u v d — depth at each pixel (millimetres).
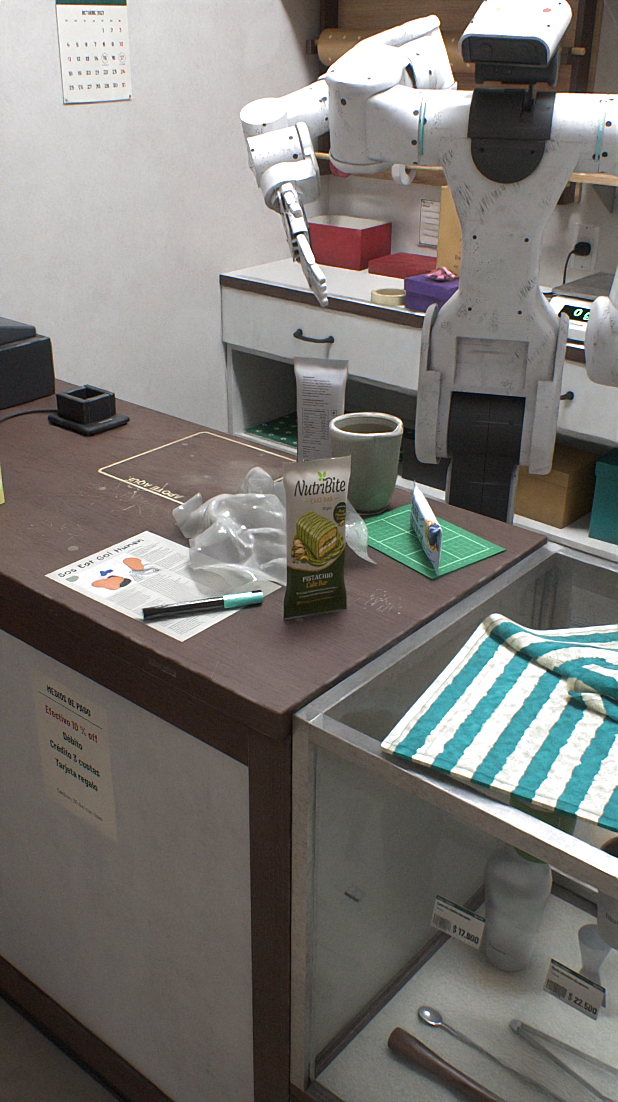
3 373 1841
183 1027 1471
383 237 3174
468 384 1691
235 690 1104
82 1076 1780
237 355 3205
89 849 1473
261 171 1674
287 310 2958
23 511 1490
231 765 1191
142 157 2744
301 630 1211
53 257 2627
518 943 1444
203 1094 1499
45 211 2570
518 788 961
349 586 1305
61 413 1794
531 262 1564
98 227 2703
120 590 1290
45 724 1434
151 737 1277
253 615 1240
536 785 965
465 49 1440
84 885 1519
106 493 1548
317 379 1505
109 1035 1633
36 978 1740
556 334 1636
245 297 3043
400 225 3209
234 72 2896
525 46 1400
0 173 2449
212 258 3038
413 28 1722
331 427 1453
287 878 1181
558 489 2667
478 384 1689
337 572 1219
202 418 3200
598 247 2837
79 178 2617
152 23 2646
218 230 3023
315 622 1227
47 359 1903
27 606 1314
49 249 2611
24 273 2577
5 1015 1887
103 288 2772
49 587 1295
